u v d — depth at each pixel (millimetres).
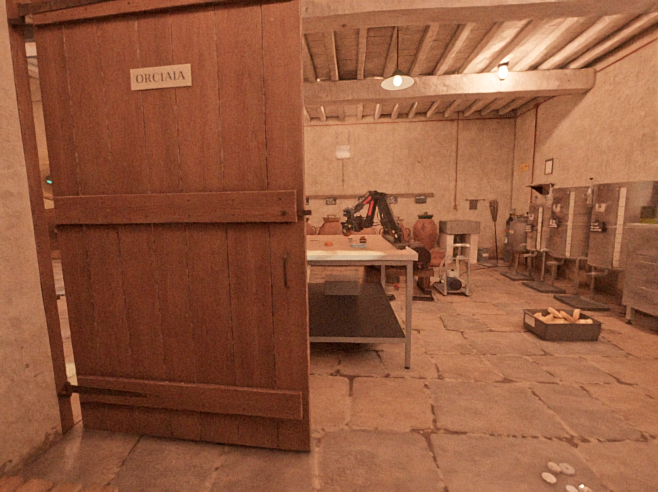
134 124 1173
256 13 1060
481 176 5646
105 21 1136
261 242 1164
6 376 1154
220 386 1256
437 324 2639
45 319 1308
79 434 1379
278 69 1074
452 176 5698
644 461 1179
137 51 1135
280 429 1256
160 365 1295
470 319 2743
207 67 1107
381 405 1562
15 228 1191
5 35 1152
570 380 1751
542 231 3984
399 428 1400
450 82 3800
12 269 1180
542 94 3861
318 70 3834
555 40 3015
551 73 3677
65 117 1209
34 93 6300
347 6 2208
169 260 1226
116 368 1328
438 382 1759
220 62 1098
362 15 2258
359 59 3384
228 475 1160
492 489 1082
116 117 1179
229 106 1114
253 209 1129
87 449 1291
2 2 1140
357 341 1910
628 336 2316
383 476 1144
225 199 1139
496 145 5552
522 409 1508
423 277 3604
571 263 4080
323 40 3148
